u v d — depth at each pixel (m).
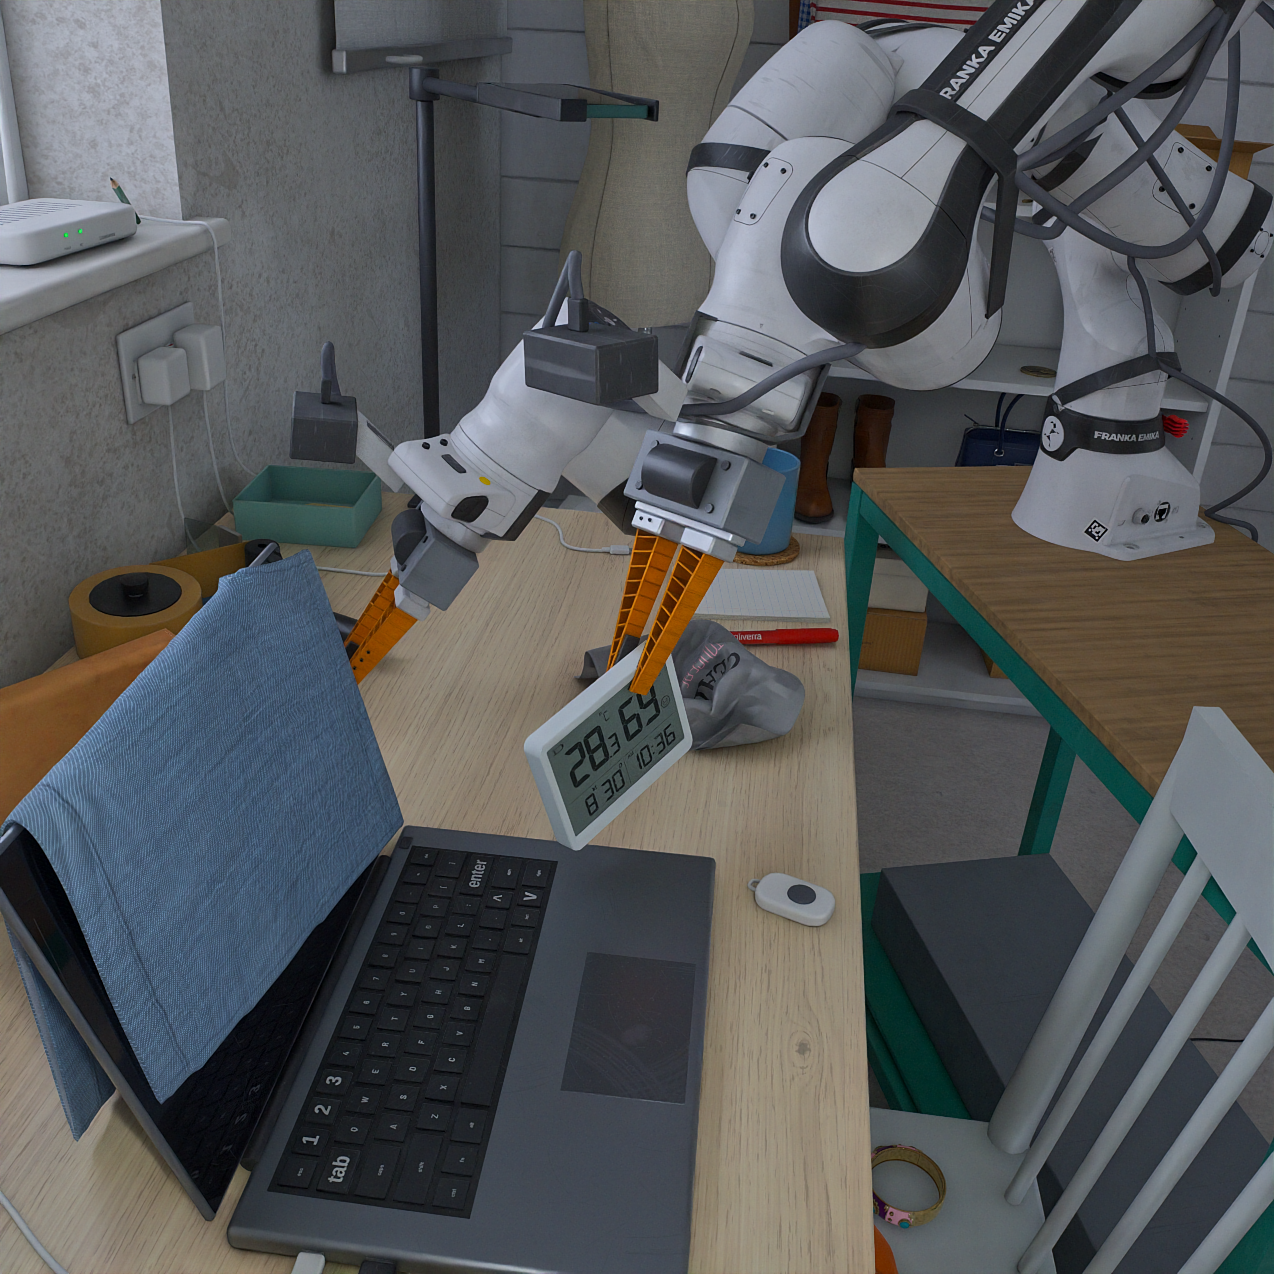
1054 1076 0.919
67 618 1.060
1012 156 0.594
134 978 0.516
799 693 0.957
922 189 0.597
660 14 1.695
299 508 1.235
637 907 0.758
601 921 0.745
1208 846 0.747
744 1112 0.639
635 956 0.719
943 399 2.481
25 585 0.992
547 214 2.463
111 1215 0.562
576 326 0.667
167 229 1.139
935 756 2.312
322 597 0.768
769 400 0.676
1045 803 1.733
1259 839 0.688
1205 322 2.177
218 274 1.186
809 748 0.960
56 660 1.050
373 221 1.728
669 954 0.722
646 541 0.789
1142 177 1.056
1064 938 1.495
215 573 1.105
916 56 0.926
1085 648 1.065
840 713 1.010
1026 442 2.385
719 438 0.734
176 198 1.172
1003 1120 0.954
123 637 0.972
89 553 1.085
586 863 0.794
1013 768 2.288
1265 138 2.214
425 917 0.739
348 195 1.618
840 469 2.581
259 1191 0.562
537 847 0.806
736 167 0.899
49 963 0.476
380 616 0.968
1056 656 1.049
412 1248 0.541
